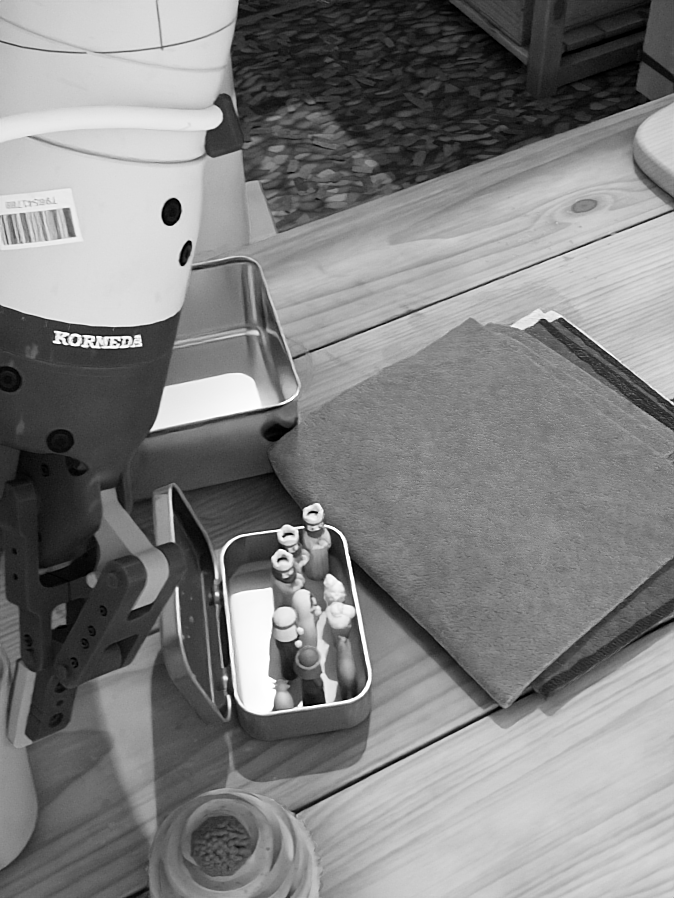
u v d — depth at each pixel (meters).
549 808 0.486
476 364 0.619
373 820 0.485
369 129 2.264
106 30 0.310
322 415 0.591
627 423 0.592
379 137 2.246
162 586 0.379
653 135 0.763
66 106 0.318
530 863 0.472
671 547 0.551
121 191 0.331
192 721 0.517
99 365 0.354
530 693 0.526
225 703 0.504
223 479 0.596
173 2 0.313
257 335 0.672
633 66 2.378
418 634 0.543
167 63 0.320
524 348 0.629
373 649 0.538
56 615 0.556
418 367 0.621
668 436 0.588
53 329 0.344
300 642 0.504
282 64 2.424
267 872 0.418
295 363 0.661
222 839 0.399
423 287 0.699
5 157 0.328
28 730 0.424
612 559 0.544
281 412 0.571
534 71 2.279
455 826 0.482
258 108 2.319
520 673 0.512
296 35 2.496
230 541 0.549
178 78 0.324
